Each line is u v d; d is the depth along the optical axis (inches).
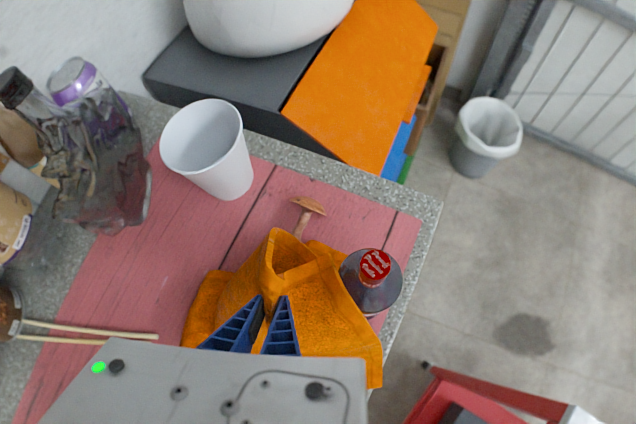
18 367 11.03
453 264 47.10
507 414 31.77
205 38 15.59
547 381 39.17
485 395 21.26
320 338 7.34
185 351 4.12
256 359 4.02
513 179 51.57
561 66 40.16
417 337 43.57
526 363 40.57
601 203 48.67
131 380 3.53
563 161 52.26
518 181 51.37
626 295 42.27
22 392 10.58
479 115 48.21
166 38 18.73
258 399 3.39
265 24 14.04
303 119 15.92
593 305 42.46
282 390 3.52
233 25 13.94
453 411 30.46
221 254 12.57
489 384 21.66
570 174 51.20
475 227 48.97
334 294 7.27
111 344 4.14
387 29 19.71
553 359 40.27
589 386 37.90
